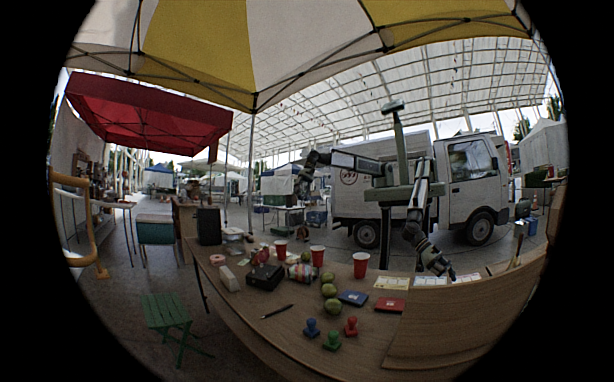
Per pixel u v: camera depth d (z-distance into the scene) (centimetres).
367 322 29.3
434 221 204.4
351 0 77.4
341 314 35.3
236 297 41.8
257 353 39.1
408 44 77.5
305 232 319.8
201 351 29.5
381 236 119.6
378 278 54.5
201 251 77.2
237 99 164.8
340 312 34.9
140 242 102.7
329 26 100.9
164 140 333.1
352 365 13.9
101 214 103.0
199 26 87.3
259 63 146.7
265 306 39.4
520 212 97.5
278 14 96.4
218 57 124.6
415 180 76.9
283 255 81.8
